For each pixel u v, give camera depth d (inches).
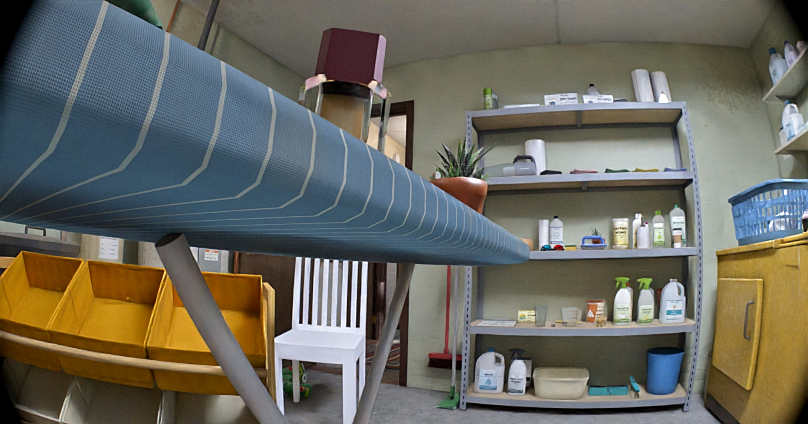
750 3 54.65
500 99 103.10
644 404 66.93
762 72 67.93
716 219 75.87
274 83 112.11
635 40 87.96
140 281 34.95
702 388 71.19
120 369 25.46
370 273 179.04
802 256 30.00
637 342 81.16
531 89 99.86
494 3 83.15
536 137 98.01
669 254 69.68
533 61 100.38
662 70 84.87
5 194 3.09
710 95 78.38
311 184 4.06
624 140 88.36
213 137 2.77
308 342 71.83
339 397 90.42
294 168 3.74
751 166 72.01
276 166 3.51
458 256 15.87
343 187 4.57
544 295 92.52
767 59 63.00
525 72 101.01
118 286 34.11
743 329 46.55
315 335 80.26
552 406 75.44
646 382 73.32
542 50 99.61
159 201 3.75
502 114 88.49
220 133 2.81
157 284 35.83
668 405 68.83
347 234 7.07
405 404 87.72
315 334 81.51
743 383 42.42
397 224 6.21
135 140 2.16
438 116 109.85
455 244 9.58
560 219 93.25
